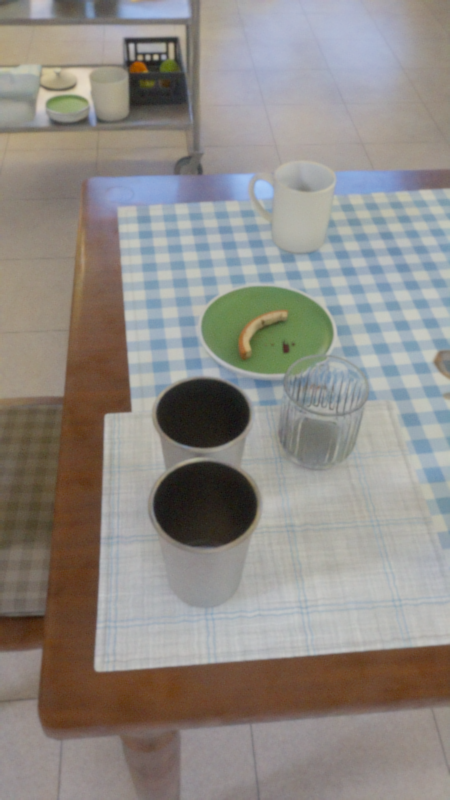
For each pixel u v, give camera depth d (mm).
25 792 1184
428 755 1240
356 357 825
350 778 1212
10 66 2565
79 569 632
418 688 570
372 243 979
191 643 588
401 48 3325
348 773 1217
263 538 657
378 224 1010
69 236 2247
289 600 616
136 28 3400
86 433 738
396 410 771
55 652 581
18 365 1856
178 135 2706
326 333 833
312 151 2652
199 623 600
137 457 717
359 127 2789
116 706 554
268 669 577
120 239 969
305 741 1250
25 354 1884
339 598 619
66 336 1935
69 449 723
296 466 715
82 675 569
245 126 2769
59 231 2264
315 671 577
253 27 3448
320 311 853
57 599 613
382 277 928
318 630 599
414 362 822
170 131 2726
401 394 787
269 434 742
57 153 2591
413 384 798
